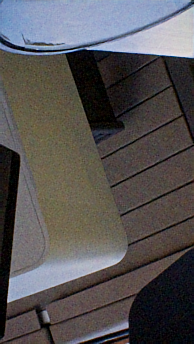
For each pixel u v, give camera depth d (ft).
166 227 9.240
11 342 10.901
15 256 4.321
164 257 9.248
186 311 0.457
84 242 4.690
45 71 5.112
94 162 5.359
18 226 4.327
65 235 4.458
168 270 0.492
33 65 4.955
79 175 4.972
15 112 4.426
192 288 0.462
